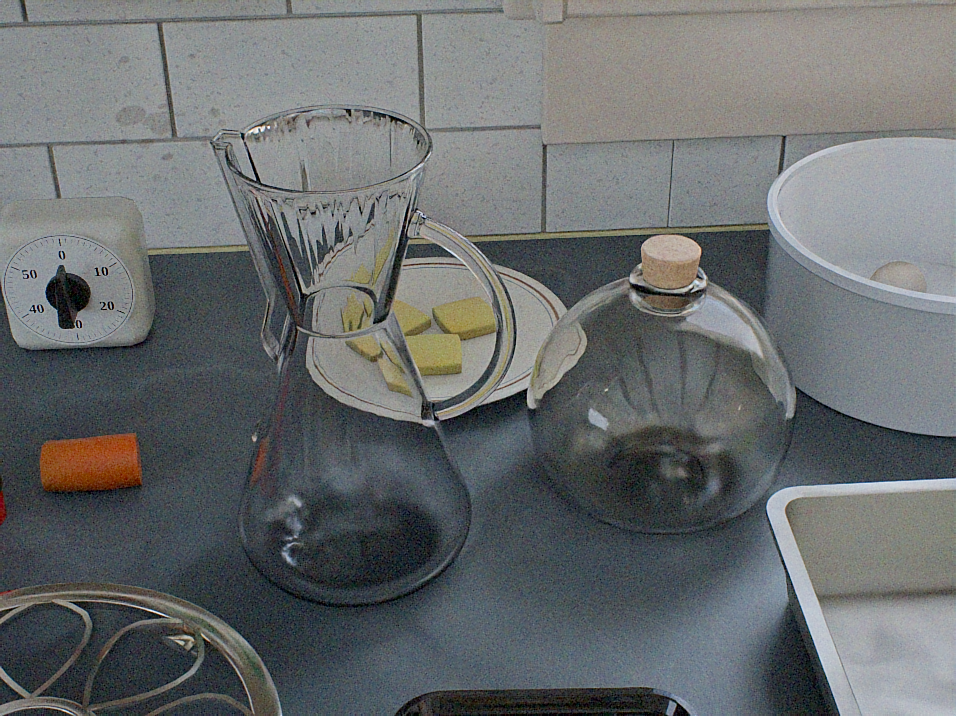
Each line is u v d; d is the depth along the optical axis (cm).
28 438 78.6
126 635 63.3
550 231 96.8
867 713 61.8
